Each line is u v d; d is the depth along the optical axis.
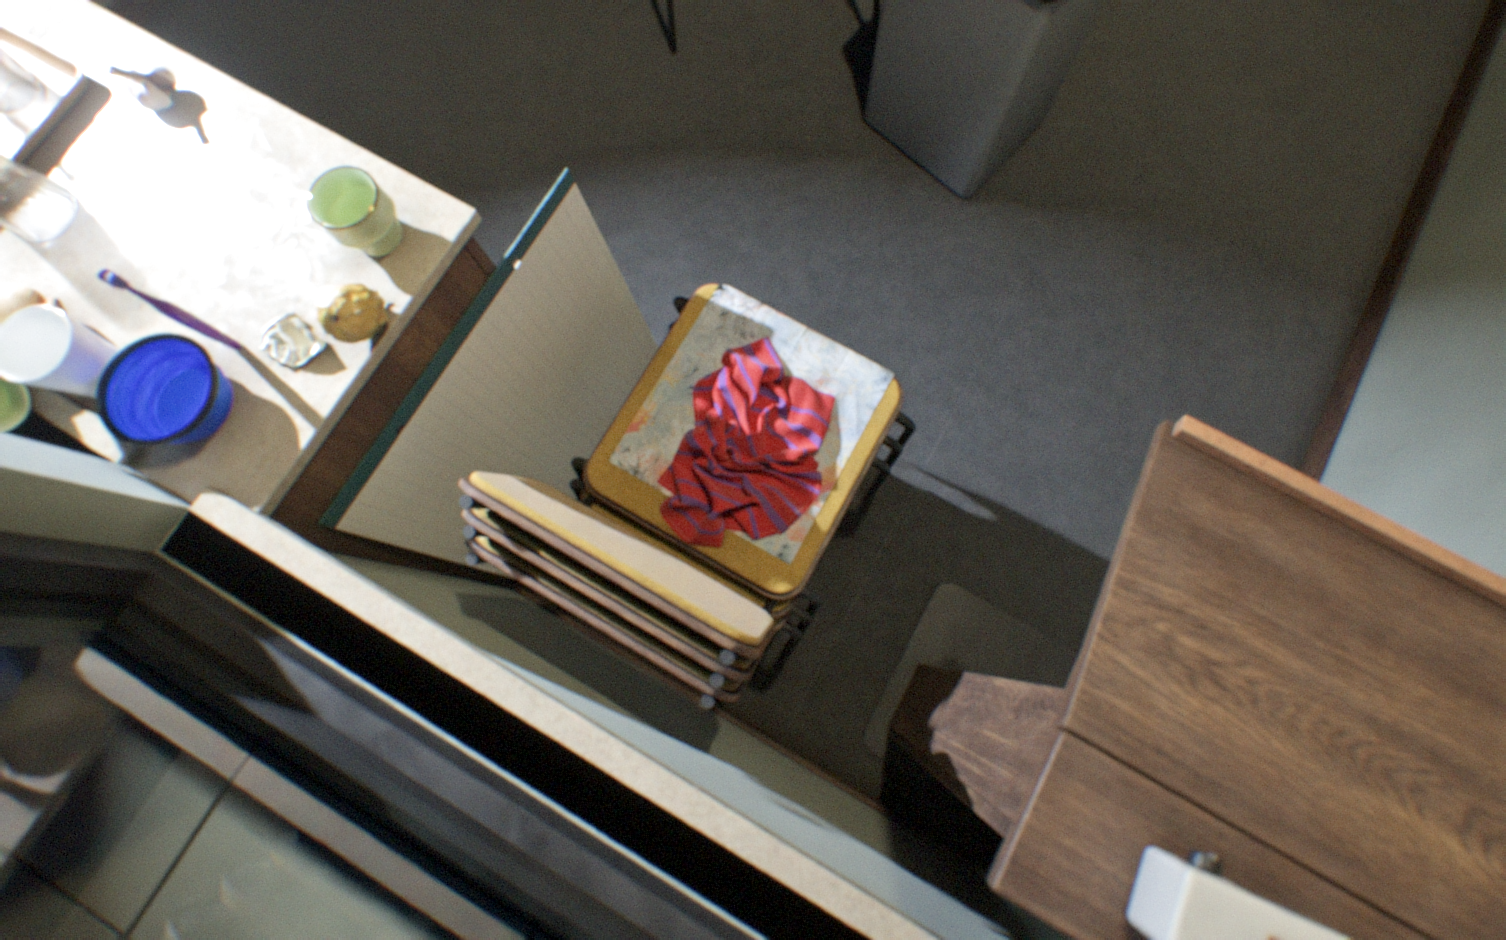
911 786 1.563
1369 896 0.538
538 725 0.735
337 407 0.832
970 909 1.072
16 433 0.805
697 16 2.002
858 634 1.633
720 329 1.199
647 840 0.711
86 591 0.668
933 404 1.752
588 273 1.190
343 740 0.685
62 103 0.895
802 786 1.270
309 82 1.959
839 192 1.880
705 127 1.924
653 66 1.967
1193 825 0.546
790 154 1.906
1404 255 1.753
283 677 0.698
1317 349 1.780
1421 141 1.908
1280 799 0.561
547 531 0.783
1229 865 0.540
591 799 0.720
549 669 1.027
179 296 0.857
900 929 0.693
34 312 0.753
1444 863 0.555
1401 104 1.933
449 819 0.670
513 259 1.000
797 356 1.187
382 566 1.059
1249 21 1.992
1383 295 1.750
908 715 1.442
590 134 1.921
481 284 0.970
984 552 1.673
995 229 1.855
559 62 1.971
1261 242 1.845
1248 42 1.977
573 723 0.736
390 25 1.999
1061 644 1.619
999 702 0.965
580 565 0.834
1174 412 1.746
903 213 1.866
